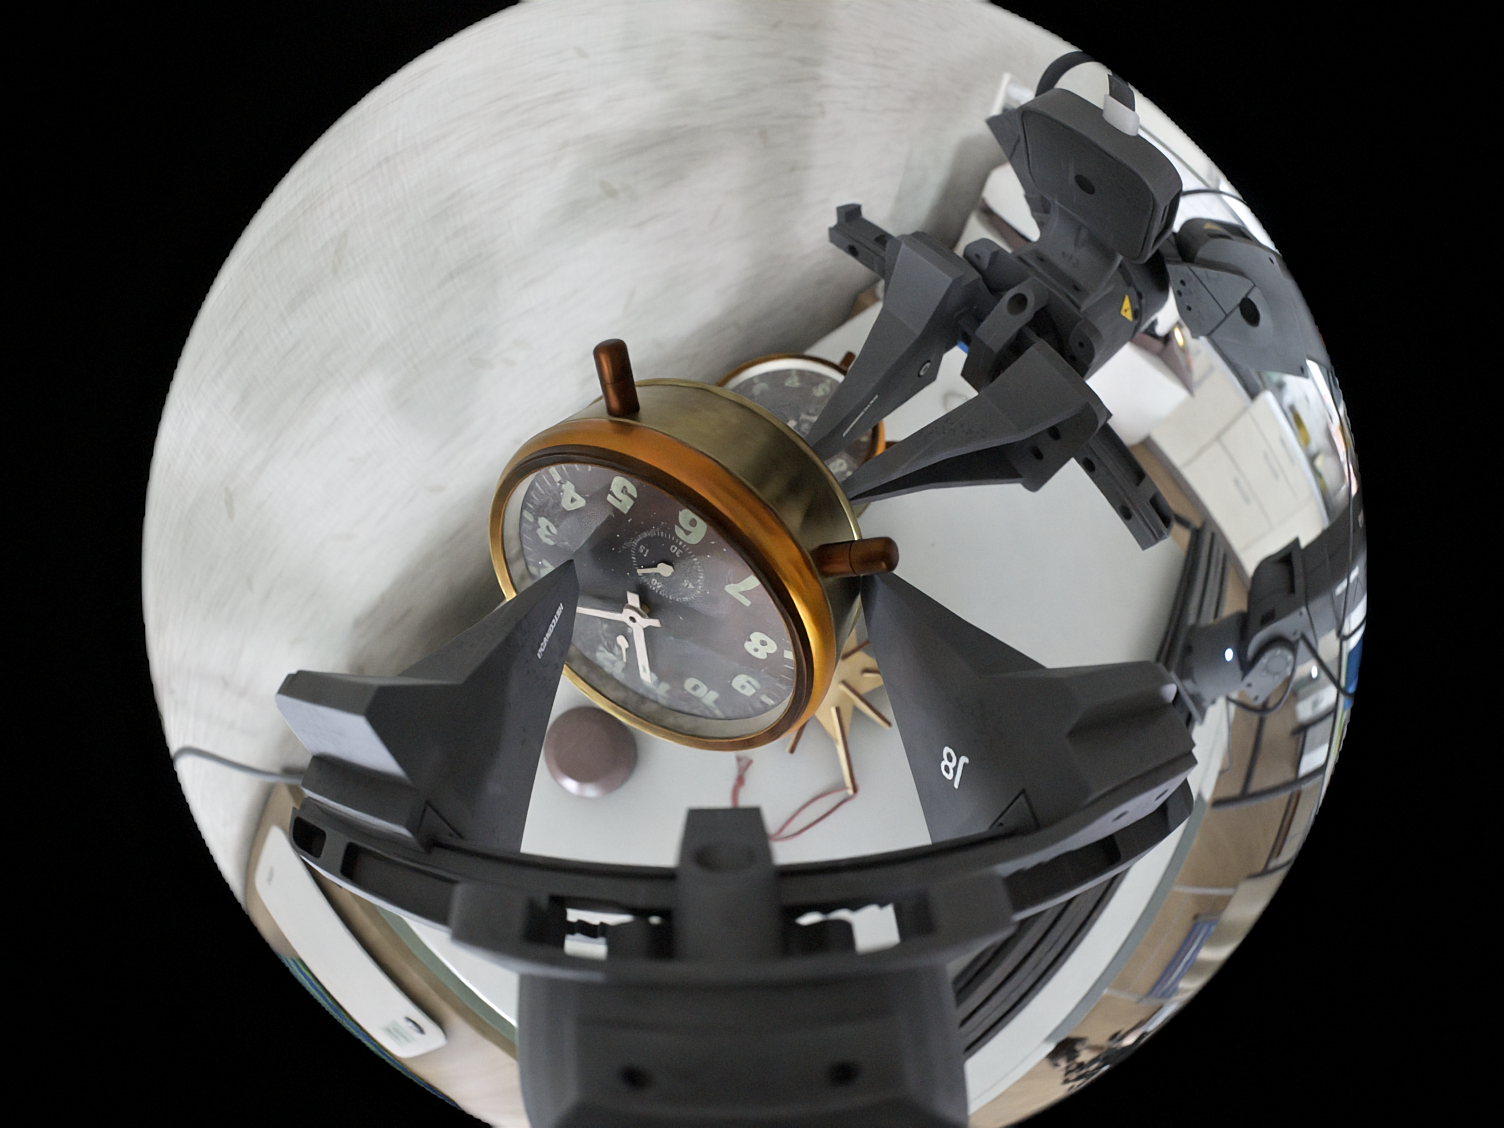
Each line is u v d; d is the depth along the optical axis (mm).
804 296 450
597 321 269
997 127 103
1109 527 325
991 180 323
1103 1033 616
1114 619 294
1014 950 177
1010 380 113
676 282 297
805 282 429
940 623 94
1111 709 53
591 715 220
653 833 219
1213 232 63
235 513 114
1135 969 775
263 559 146
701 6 89
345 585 220
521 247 181
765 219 306
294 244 67
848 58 179
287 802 191
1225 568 298
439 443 230
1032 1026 167
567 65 97
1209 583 286
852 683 250
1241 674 185
